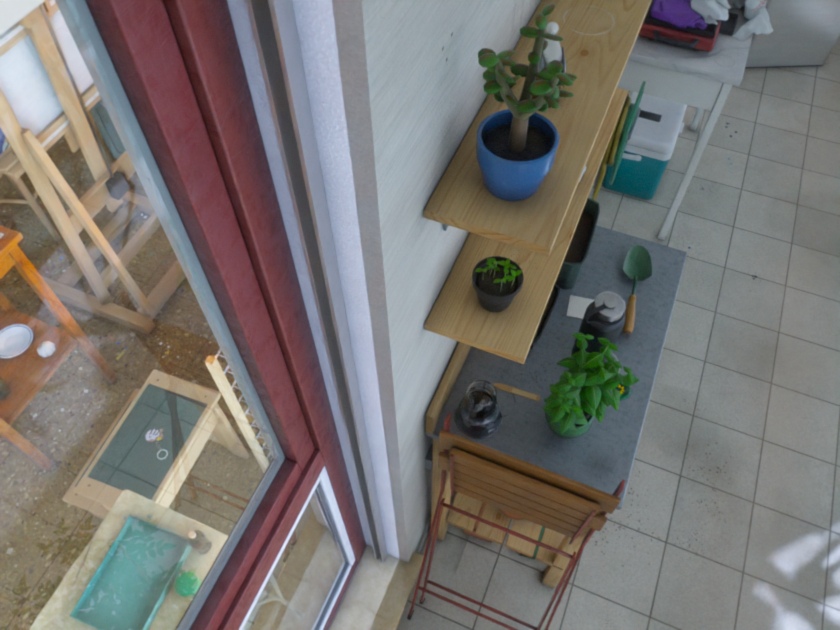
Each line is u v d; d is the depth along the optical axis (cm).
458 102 97.3
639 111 235.0
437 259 116.6
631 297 178.4
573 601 216.8
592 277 185.1
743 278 288.6
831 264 292.3
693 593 217.7
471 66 97.7
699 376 262.2
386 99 71.2
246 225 82.1
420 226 99.6
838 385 259.3
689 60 235.2
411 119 80.7
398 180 83.4
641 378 167.3
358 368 116.4
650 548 225.8
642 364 169.6
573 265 172.5
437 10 77.0
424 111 84.3
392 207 84.6
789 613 214.0
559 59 103.3
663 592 218.0
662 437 248.1
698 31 232.2
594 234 193.7
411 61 74.5
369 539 208.6
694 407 254.8
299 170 78.8
